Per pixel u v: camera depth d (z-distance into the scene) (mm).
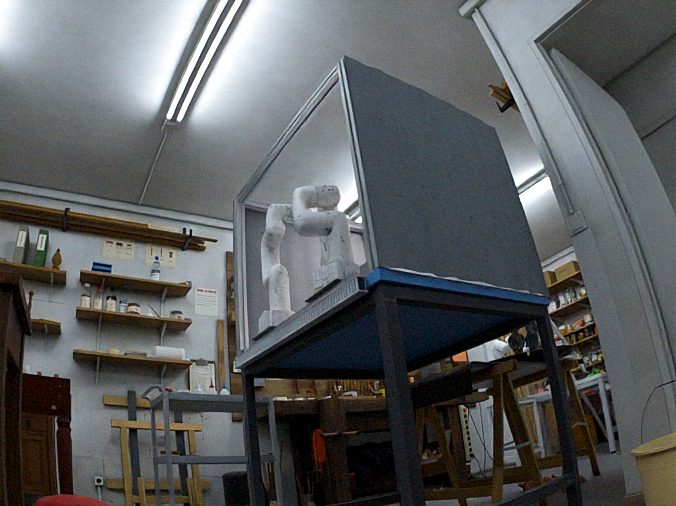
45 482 2141
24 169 2932
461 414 3939
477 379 2029
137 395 3081
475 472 4550
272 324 1642
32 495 2281
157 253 3649
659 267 1397
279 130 3119
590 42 2470
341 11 2247
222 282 3895
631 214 1496
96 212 3458
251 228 2149
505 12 2011
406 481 927
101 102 2547
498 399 1871
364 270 1169
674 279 1480
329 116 3050
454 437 3811
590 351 5147
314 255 2298
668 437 1037
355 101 1347
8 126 2479
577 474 1265
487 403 5090
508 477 1949
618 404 1340
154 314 3427
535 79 1838
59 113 2528
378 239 1151
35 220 3051
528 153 3644
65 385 1255
